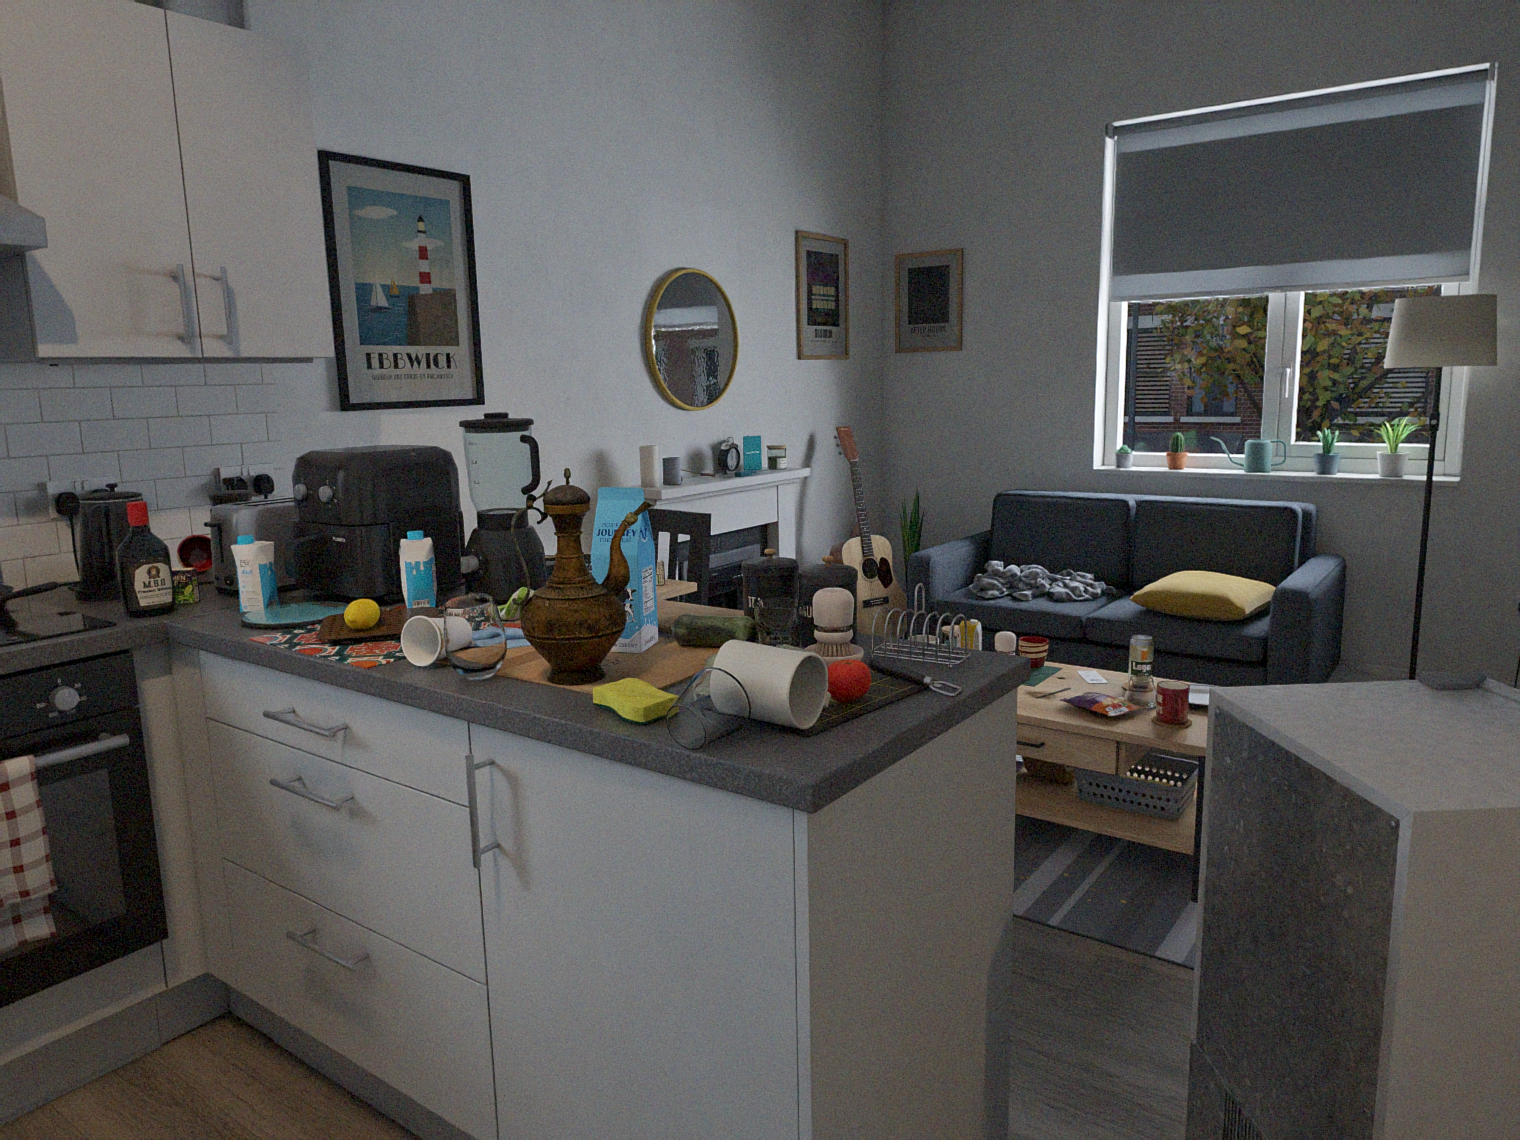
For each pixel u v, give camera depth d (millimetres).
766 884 1253
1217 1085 1667
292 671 1786
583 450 3760
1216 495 4544
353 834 1787
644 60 3842
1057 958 2465
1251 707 1557
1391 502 4162
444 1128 1877
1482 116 3862
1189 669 3863
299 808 1881
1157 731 2728
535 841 1499
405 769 1665
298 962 1970
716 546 4240
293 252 2492
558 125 3542
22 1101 2010
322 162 2862
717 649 1724
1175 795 2840
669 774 1294
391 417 3121
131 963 2087
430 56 3125
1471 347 3605
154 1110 2015
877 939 1361
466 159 3257
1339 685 1654
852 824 1284
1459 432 4033
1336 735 1432
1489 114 3903
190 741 2097
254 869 2018
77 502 2425
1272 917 1492
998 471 5118
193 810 2136
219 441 2710
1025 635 4252
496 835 1551
